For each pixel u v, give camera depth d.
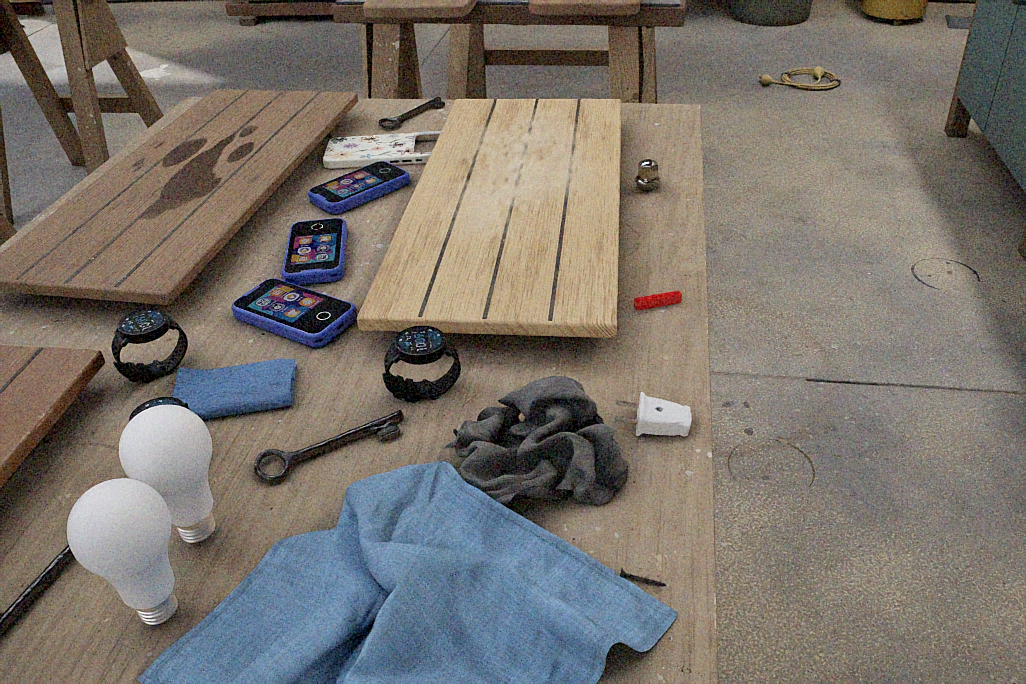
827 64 3.563
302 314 0.837
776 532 1.550
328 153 1.159
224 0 4.886
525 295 0.806
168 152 1.125
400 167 1.141
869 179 2.681
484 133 1.124
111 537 0.490
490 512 0.621
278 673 0.499
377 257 0.951
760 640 1.370
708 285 2.223
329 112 1.213
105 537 0.490
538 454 0.658
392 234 0.992
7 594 0.592
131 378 0.771
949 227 2.417
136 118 3.401
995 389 1.840
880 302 2.128
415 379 0.772
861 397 1.840
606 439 0.657
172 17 4.644
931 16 4.082
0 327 0.871
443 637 0.534
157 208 0.990
